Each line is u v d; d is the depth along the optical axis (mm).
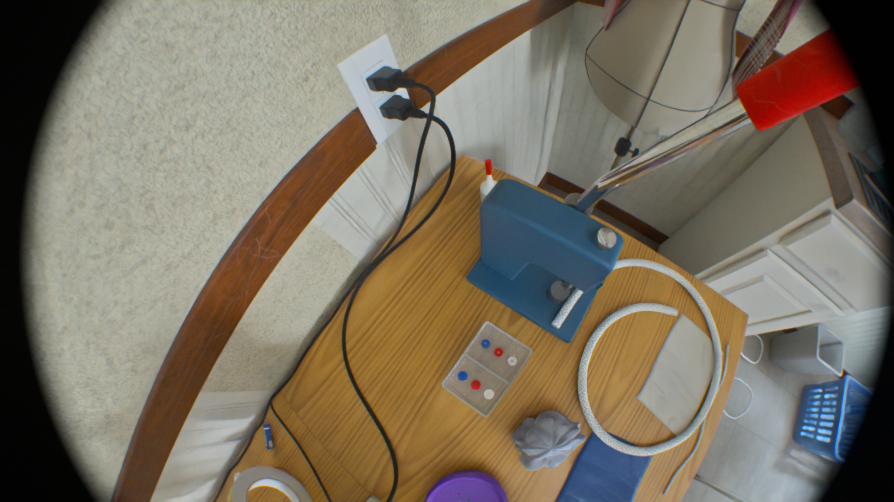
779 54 224
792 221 270
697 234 694
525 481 225
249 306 231
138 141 85
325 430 280
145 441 125
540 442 210
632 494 188
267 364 290
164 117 93
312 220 263
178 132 106
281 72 148
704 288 272
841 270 202
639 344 266
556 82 681
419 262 361
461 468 243
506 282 314
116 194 83
